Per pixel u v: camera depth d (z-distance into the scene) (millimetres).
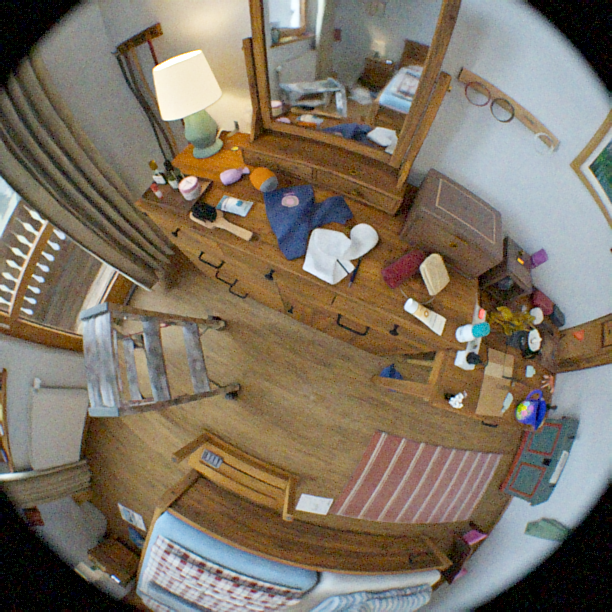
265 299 1151
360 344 1126
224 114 718
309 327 1378
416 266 533
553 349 566
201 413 1187
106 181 706
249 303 1423
